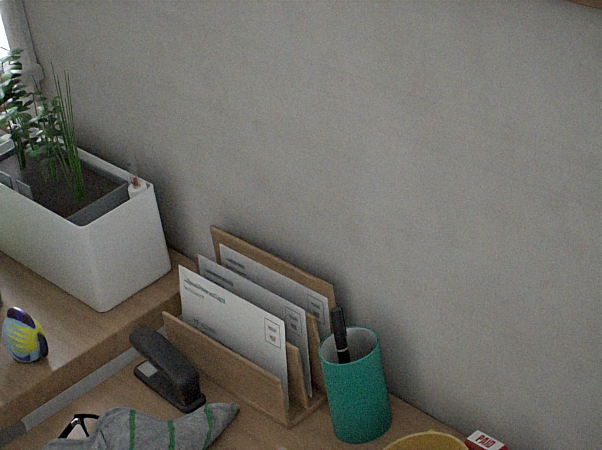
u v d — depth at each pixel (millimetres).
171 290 2306
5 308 2367
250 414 2087
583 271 1663
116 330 2248
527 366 1803
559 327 1730
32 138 2551
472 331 1864
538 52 1592
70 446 2054
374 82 1834
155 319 2284
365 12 1798
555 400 1785
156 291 2313
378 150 1879
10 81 2391
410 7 1729
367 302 2025
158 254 2326
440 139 1775
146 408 2151
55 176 2417
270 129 2056
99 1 2301
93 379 2239
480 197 1756
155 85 2261
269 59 1995
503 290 1786
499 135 1689
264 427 2057
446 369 1938
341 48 1861
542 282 1724
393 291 1967
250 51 2024
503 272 1773
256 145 2099
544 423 1818
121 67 2323
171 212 2369
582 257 1656
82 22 2369
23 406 2175
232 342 2132
